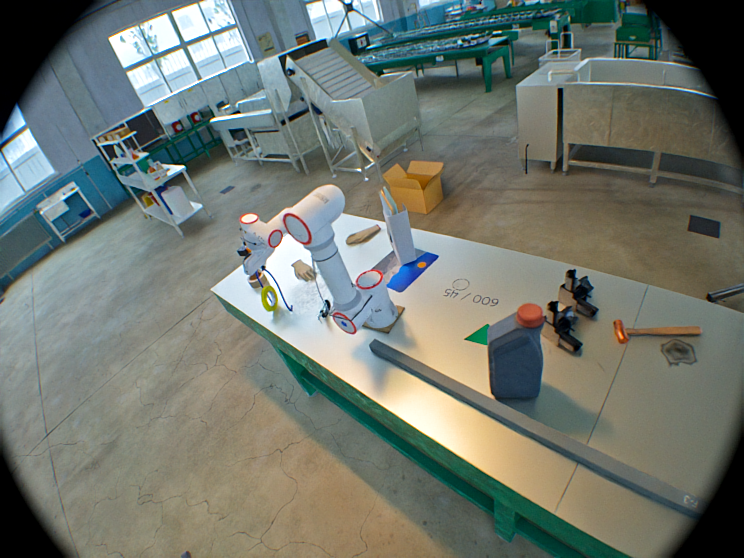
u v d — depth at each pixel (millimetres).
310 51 4981
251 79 8486
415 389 1222
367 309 1330
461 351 1286
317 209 1053
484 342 1283
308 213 1035
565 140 3218
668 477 790
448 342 1332
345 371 1367
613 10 8507
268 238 1371
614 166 3059
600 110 2830
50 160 6809
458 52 6091
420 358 1314
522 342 911
